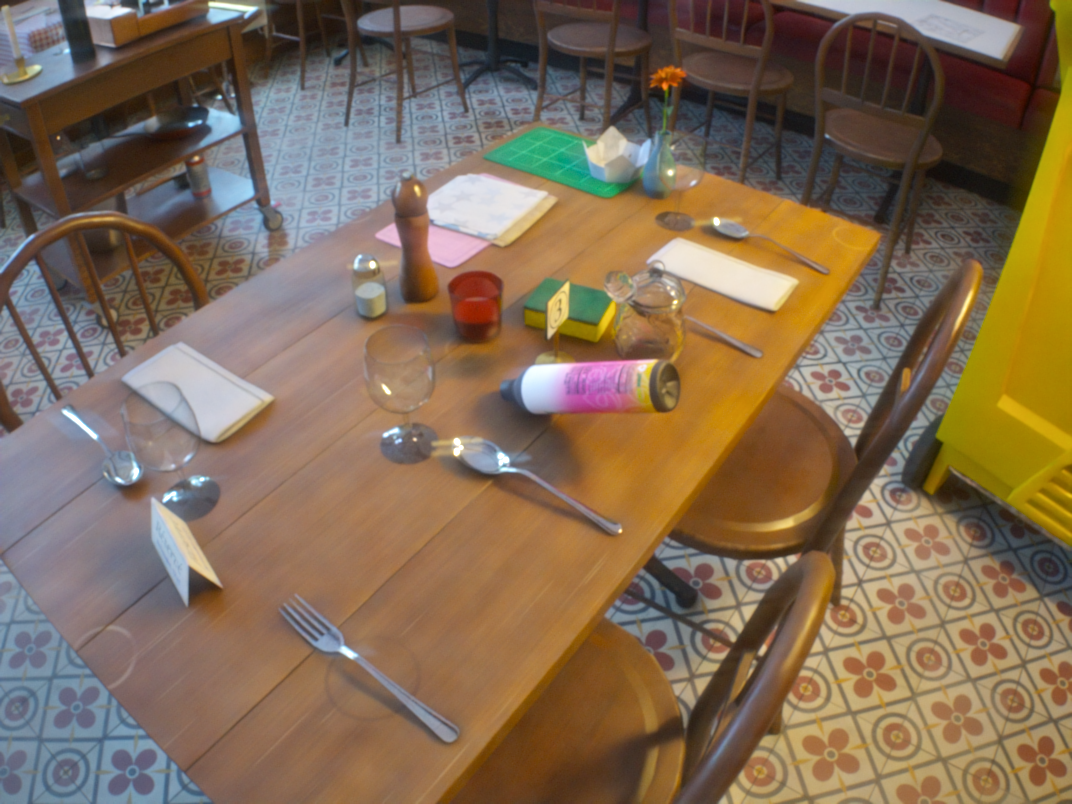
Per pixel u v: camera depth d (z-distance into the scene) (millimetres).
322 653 671
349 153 3154
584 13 2671
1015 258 1318
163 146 2291
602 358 976
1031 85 2974
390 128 3343
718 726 758
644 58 3006
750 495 1195
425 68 3945
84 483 811
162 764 1295
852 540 1702
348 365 963
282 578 729
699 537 1138
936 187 3044
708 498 1191
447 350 985
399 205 967
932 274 2532
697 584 1622
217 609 700
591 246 1171
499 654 675
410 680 654
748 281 1095
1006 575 1615
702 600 1592
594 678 968
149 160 2217
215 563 739
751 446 1273
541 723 922
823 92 2125
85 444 856
